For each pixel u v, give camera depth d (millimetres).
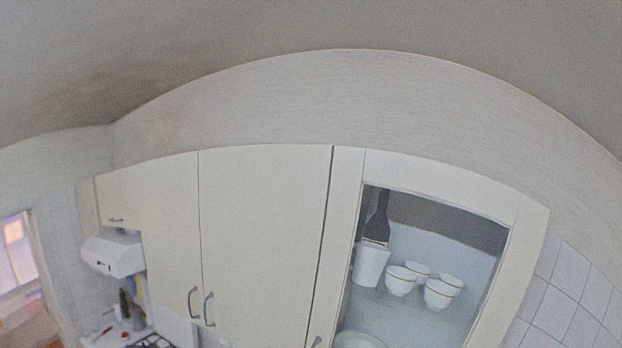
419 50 295
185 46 431
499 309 374
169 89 834
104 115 991
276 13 264
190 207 748
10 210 964
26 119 502
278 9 242
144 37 301
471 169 469
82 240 1546
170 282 1022
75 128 1039
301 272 629
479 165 446
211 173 634
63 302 1603
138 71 547
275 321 764
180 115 922
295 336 744
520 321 561
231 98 753
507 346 619
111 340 1817
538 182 337
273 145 494
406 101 463
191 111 880
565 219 319
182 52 472
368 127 580
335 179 462
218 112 820
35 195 1076
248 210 629
